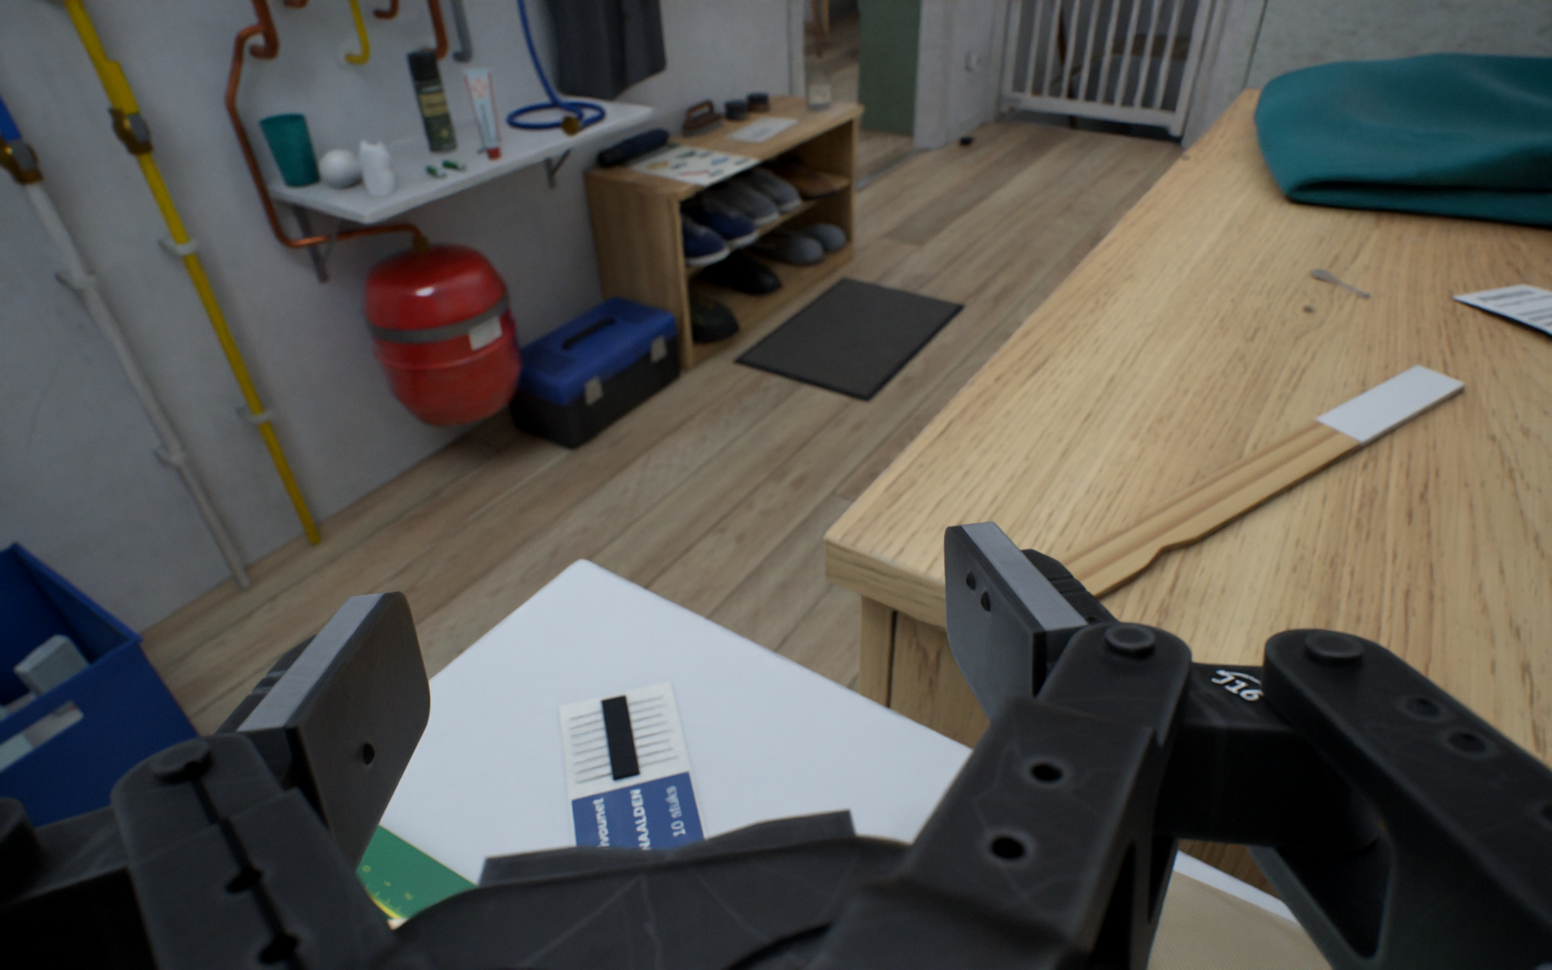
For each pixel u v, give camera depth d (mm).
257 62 1447
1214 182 726
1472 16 883
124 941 83
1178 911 247
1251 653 321
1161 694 84
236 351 1512
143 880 65
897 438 1999
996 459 423
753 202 2315
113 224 1355
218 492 1625
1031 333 523
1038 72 4418
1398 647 321
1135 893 72
